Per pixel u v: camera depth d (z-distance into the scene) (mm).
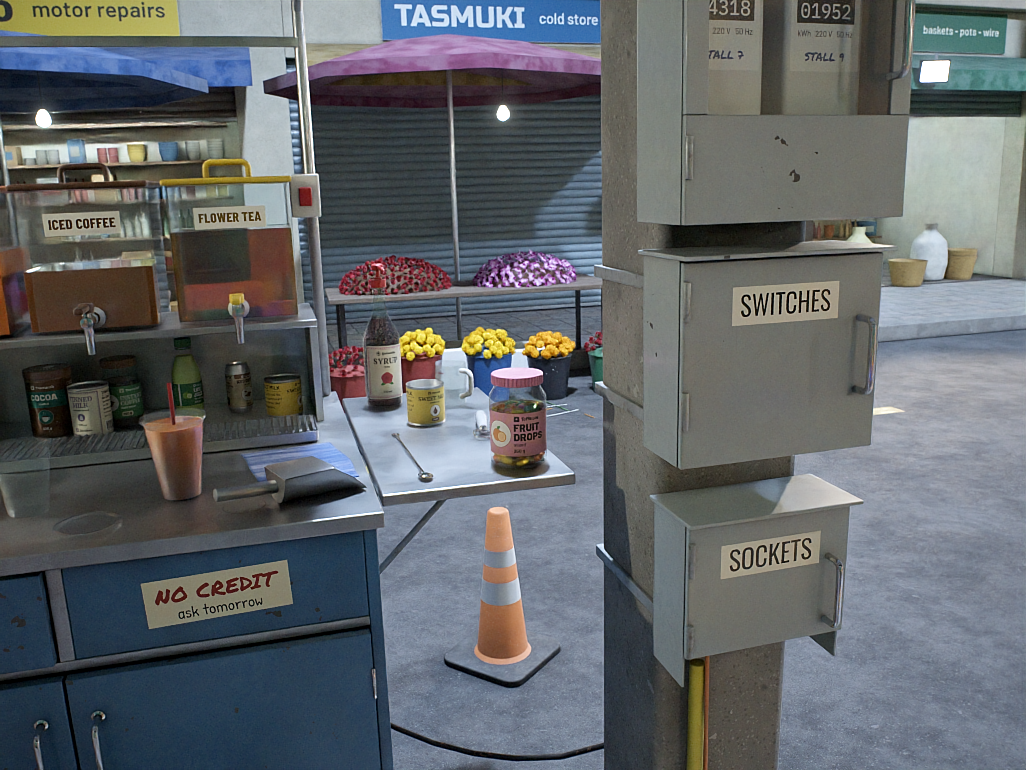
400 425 1701
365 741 1315
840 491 1266
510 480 1370
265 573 1237
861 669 2411
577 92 6620
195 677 1220
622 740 1526
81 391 1638
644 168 1142
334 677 1279
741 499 1247
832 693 2304
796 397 1168
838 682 2353
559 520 3563
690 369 1114
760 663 1405
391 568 3157
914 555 3125
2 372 1783
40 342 1556
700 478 1299
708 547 1191
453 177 6093
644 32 1104
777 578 1235
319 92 6574
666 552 1255
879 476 3960
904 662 2437
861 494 3744
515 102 7042
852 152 1091
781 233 1250
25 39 1649
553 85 6714
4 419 1803
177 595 1208
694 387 1122
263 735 1267
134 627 1202
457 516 3639
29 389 1658
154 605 1202
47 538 1180
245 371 1815
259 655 1240
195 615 1221
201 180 1594
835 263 1141
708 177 1044
